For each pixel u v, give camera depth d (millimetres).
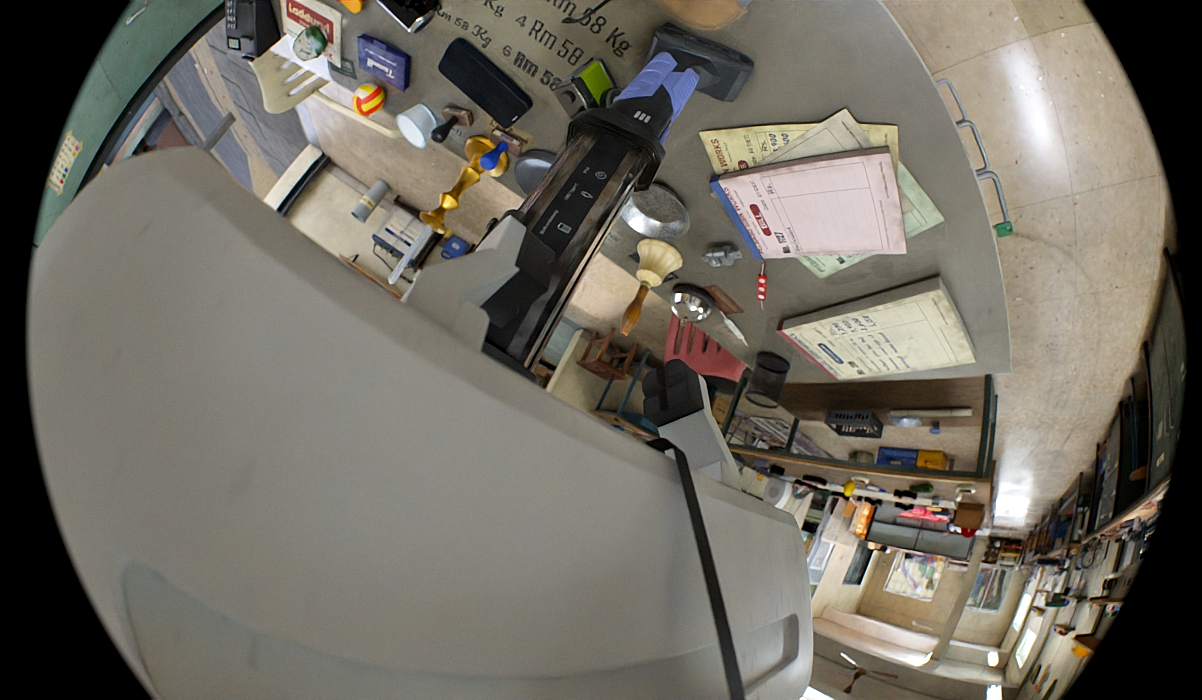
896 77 185
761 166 354
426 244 3076
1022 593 2739
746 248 502
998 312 295
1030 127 390
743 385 2653
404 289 3247
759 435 4907
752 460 2351
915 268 349
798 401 2594
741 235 456
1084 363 665
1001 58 317
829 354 585
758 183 365
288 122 2365
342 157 2685
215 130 2444
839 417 2400
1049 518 1703
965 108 547
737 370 1002
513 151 500
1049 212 512
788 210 376
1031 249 678
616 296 2958
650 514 53
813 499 8811
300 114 2154
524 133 479
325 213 2878
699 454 111
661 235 533
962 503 1154
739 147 348
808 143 297
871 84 207
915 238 315
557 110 415
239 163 4771
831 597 6320
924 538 4194
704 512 66
